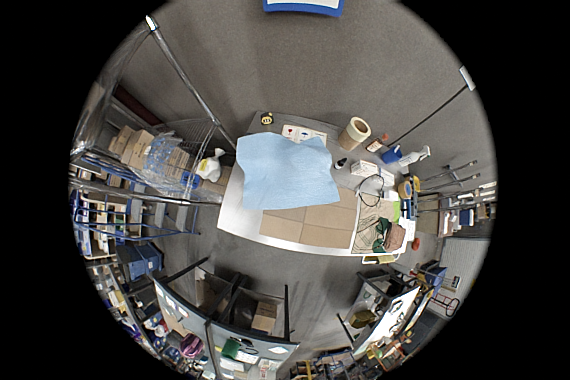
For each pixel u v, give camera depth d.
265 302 0.801
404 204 0.442
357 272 1.079
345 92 0.341
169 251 1.147
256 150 0.432
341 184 0.477
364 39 0.105
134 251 0.618
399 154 0.419
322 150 0.469
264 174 0.470
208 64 0.264
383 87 0.232
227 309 0.508
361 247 0.406
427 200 0.459
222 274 1.122
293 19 0.107
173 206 1.335
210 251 1.198
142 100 0.324
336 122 0.537
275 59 0.269
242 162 0.432
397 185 0.470
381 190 0.451
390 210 0.438
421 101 0.164
